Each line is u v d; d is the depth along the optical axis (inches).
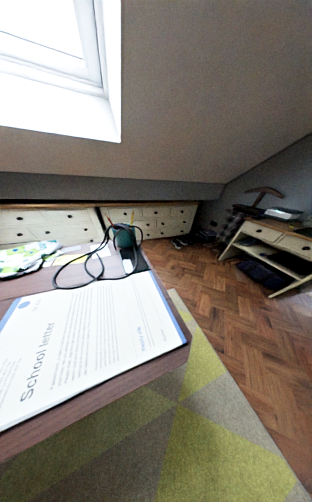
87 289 11.13
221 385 24.68
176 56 17.65
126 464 17.43
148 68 18.48
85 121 28.03
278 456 18.60
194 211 71.78
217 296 43.73
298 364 28.47
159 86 20.78
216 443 19.22
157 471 17.14
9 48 21.58
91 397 5.98
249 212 53.49
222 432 20.09
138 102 22.70
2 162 32.08
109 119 29.76
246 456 18.46
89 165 37.50
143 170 43.67
